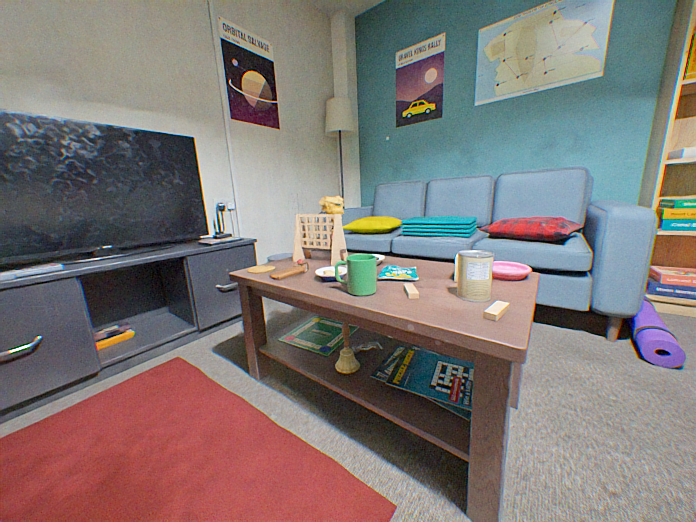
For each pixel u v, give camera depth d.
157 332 1.330
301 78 2.256
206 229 1.539
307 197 2.430
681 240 1.533
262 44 1.944
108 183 1.187
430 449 0.738
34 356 0.931
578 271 1.265
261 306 1.022
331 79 2.545
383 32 2.353
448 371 0.823
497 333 0.482
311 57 2.324
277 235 2.199
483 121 2.023
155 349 1.245
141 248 1.336
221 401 0.944
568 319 1.423
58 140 1.061
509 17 1.823
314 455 0.730
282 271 0.905
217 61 1.692
